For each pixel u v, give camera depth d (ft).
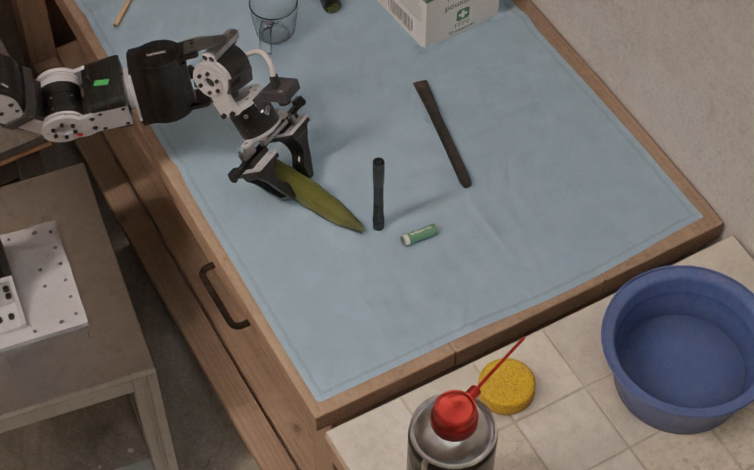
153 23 7.308
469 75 7.092
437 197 6.646
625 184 6.697
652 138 6.889
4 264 7.546
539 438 5.920
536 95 7.019
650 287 6.043
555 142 6.842
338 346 6.180
